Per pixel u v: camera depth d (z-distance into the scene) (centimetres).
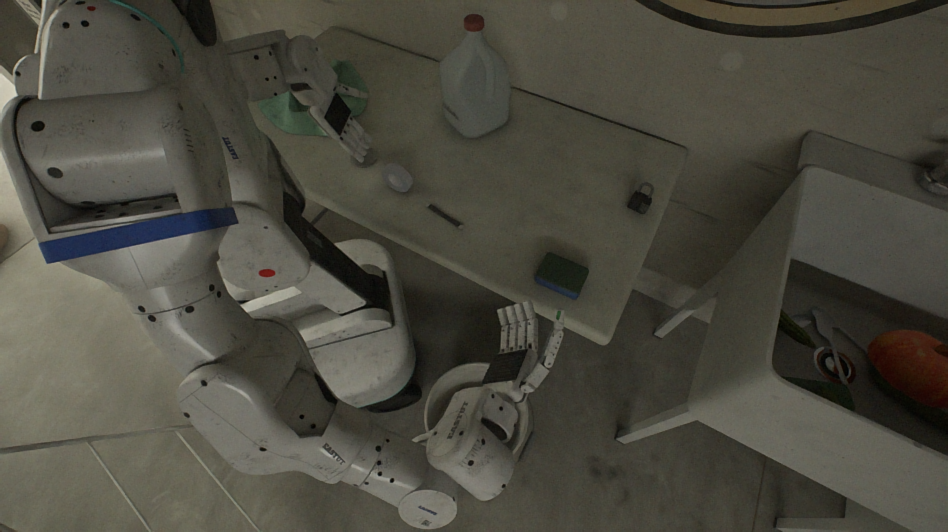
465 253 86.8
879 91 76.4
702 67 89.2
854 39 72.6
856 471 68.5
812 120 86.1
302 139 105.4
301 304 122.1
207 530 121.9
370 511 124.7
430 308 160.9
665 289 155.2
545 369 56.5
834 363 91.0
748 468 130.8
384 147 103.8
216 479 118.2
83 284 166.5
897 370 81.1
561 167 100.1
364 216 92.2
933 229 78.5
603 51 97.6
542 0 95.6
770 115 89.6
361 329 112.8
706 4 51.3
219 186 41.1
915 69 71.4
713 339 90.2
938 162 80.1
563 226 90.5
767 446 79.3
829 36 74.1
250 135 63.8
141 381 145.5
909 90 74.0
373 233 180.1
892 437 55.0
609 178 98.2
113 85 35.2
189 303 39.9
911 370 79.3
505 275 83.9
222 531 121.7
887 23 68.8
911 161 82.4
